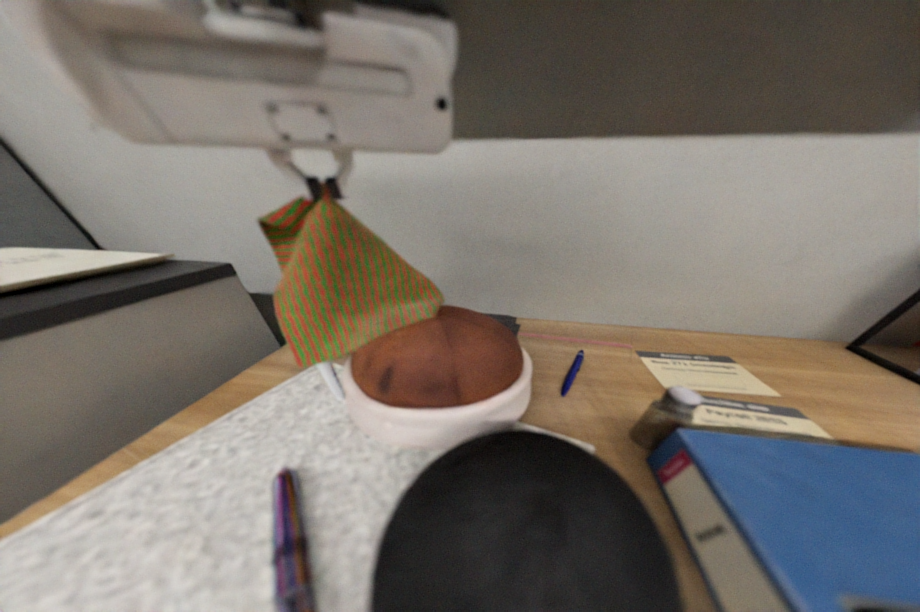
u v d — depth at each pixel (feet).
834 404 1.153
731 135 1.176
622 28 1.032
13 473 0.860
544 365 1.388
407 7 0.492
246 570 0.620
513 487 0.476
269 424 1.004
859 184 1.213
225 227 1.878
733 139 1.183
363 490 0.787
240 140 0.556
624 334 1.704
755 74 1.054
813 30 0.966
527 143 1.307
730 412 1.097
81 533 0.682
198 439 0.940
